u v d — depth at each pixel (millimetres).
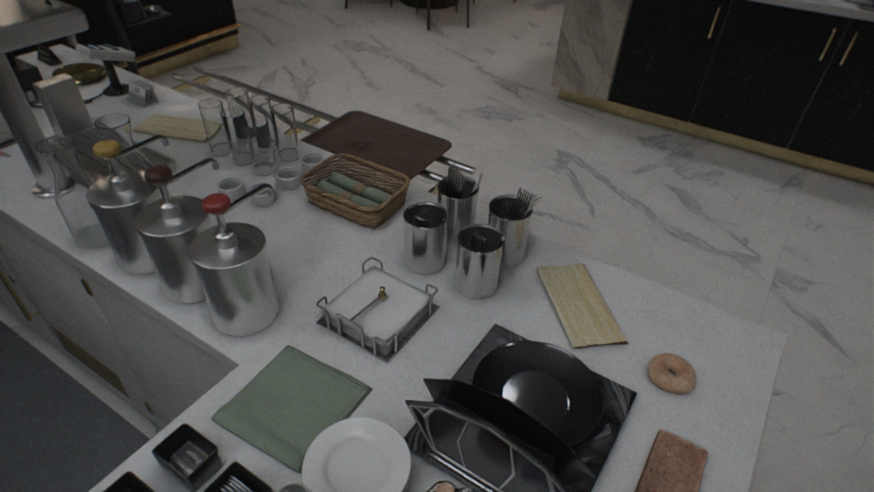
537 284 1277
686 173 3358
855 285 2645
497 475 857
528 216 1301
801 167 3440
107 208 1145
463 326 1174
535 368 1070
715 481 931
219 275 1027
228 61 4445
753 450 976
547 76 4389
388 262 1321
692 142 3646
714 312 1225
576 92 3939
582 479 827
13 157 1623
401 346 1124
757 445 983
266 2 5567
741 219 3019
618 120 3855
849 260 2782
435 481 917
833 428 2059
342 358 1103
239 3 5519
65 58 2162
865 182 3314
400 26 5158
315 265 1307
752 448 979
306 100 3966
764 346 1155
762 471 1923
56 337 2024
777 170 3407
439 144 1871
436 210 1283
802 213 3075
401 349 1124
